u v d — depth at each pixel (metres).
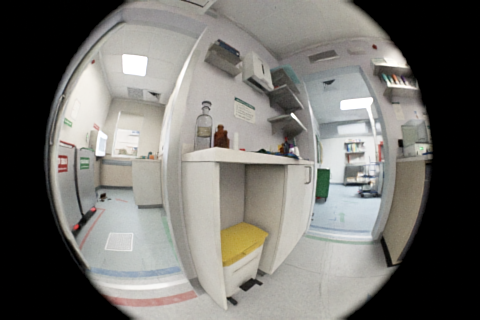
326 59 0.793
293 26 0.648
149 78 1.582
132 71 1.136
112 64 0.625
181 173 0.439
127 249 0.431
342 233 0.747
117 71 0.883
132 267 0.282
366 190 1.506
